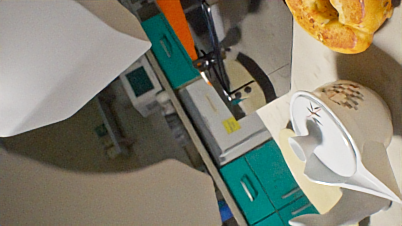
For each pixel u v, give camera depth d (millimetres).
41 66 85
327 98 241
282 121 539
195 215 71
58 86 96
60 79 93
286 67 378
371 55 235
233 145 1703
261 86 385
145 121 2425
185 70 1854
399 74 217
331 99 240
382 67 230
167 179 66
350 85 246
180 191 69
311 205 1547
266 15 294
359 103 232
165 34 1947
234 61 325
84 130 2462
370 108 230
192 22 347
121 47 94
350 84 247
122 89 2229
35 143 2471
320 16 226
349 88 243
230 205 1567
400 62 211
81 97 118
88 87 112
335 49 230
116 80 2534
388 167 228
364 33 197
